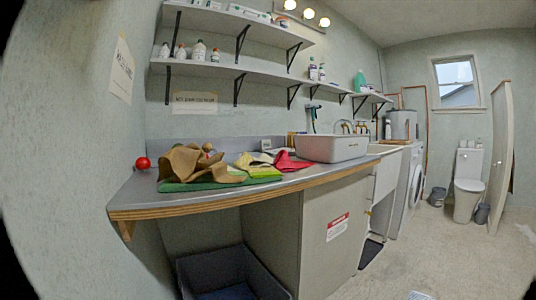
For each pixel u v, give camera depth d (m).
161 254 0.582
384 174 0.934
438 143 1.752
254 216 0.826
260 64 1.084
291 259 0.575
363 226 0.798
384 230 1.304
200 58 0.764
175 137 0.804
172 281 0.583
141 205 0.236
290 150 0.932
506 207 0.737
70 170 0.105
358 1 1.364
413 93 2.033
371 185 0.806
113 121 0.282
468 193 0.981
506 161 0.617
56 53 0.058
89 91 0.158
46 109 0.059
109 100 0.250
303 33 1.302
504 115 0.677
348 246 0.724
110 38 0.193
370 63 2.025
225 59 0.944
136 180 0.359
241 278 0.881
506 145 0.640
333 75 1.527
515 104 0.697
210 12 0.678
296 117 1.272
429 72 1.764
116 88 0.284
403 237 1.207
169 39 0.736
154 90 0.723
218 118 0.942
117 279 0.137
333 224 0.624
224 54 0.938
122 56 0.287
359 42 1.870
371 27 1.828
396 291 0.642
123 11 0.209
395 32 1.809
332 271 0.666
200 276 0.734
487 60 0.968
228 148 0.966
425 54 1.769
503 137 0.715
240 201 0.359
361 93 1.541
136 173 0.425
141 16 0.351
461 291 0.360
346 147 0.675
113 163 0.273
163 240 0.733
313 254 0.568
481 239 0.663
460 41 1.253
